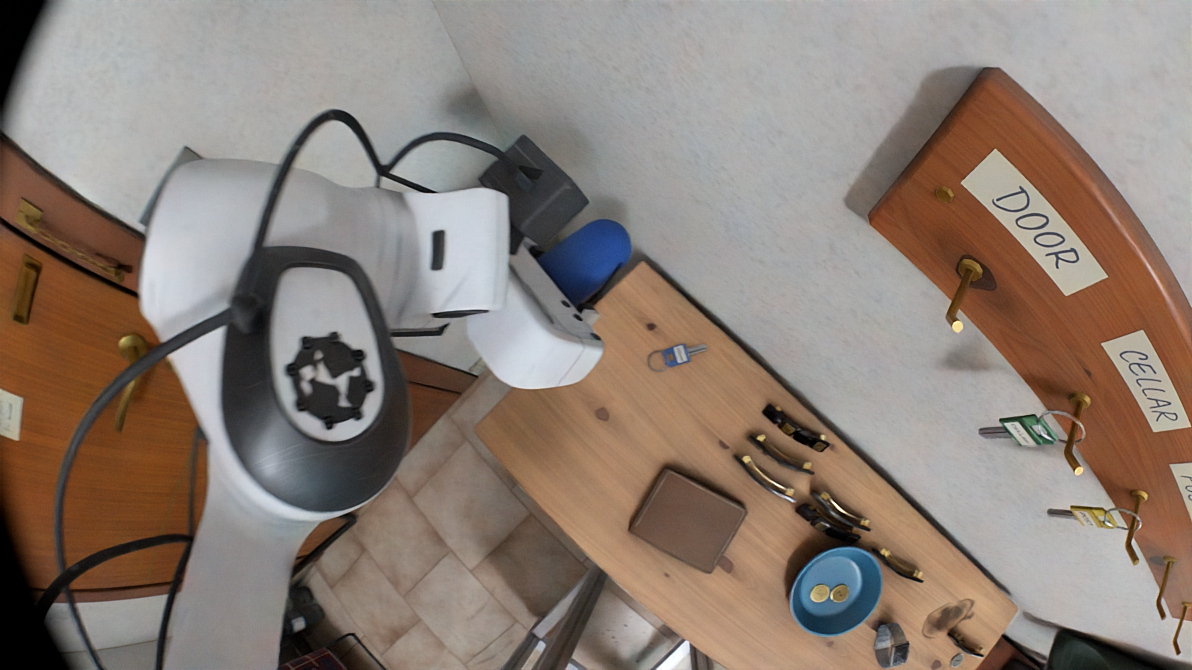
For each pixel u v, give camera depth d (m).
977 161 0.109
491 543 1.130
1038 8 0.065
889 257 0.208
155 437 0.302
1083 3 0.052
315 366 0.111
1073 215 0.089
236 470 0.084
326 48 0.319
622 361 0.500
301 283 0.115
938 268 0.161
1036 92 0.086
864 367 0.327
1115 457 0.121
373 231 0.169
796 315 0.357
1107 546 0.172
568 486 0.457
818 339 0.358
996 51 0.088
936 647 0.381
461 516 1.151
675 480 0.444
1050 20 0.065
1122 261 0.080
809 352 0.396
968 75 0.102
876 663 0.381
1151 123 0.056
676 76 0.224
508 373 0.246
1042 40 0.072
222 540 0.104
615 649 1.035
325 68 0.337
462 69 0.514
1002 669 0.580
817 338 0.358
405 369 0.907
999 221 0.118
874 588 0.396
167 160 0.207
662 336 0.509
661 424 0.479
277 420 0.092
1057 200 0.092
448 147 0.607
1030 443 0.154
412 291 0.191
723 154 0.256
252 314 0.089
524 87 0.413
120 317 0.201
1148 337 0.082
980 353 0.197
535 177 0.243
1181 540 0.084
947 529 0.452
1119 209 0.075
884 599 0.410
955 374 0.230
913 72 0.119
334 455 0.108
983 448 0.256
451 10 0.373
